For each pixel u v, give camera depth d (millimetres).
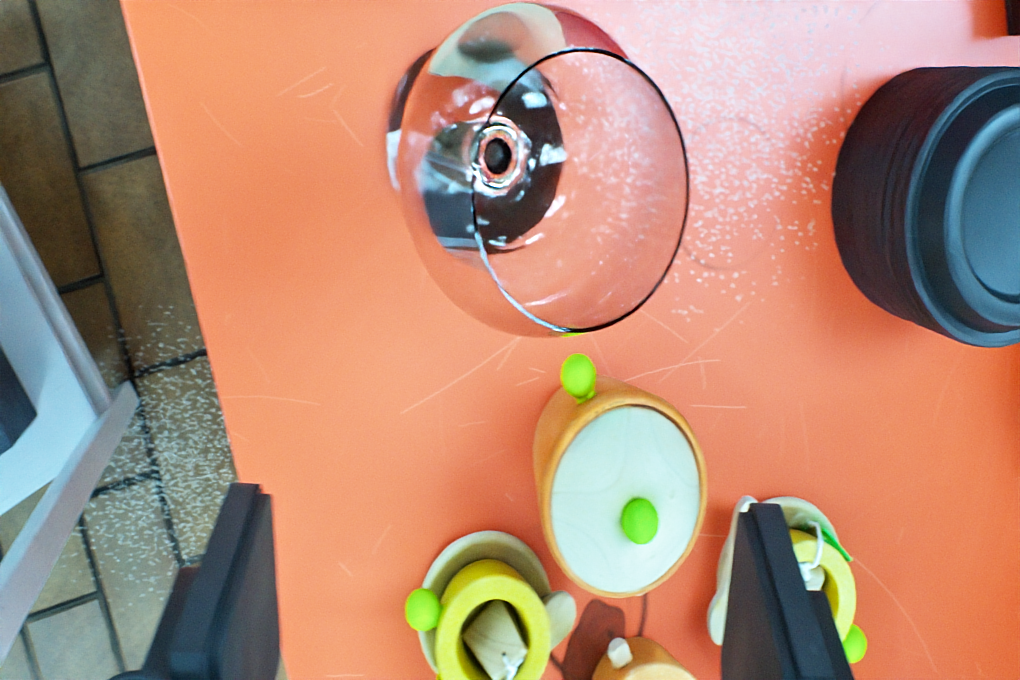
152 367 1332
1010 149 456
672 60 502
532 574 521
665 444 450
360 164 484
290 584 510
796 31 511
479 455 517
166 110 465
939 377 556
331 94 476
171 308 1324
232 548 175
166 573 1378
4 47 1241
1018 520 579
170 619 174
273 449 498
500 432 517
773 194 522
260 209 479
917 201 463
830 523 545
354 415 502
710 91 508
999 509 576
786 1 508
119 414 1215
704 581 550
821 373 543
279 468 500
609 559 449
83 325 1308
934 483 566
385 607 521
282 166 477
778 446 545
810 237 530
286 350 491
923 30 523
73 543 1349
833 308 538
